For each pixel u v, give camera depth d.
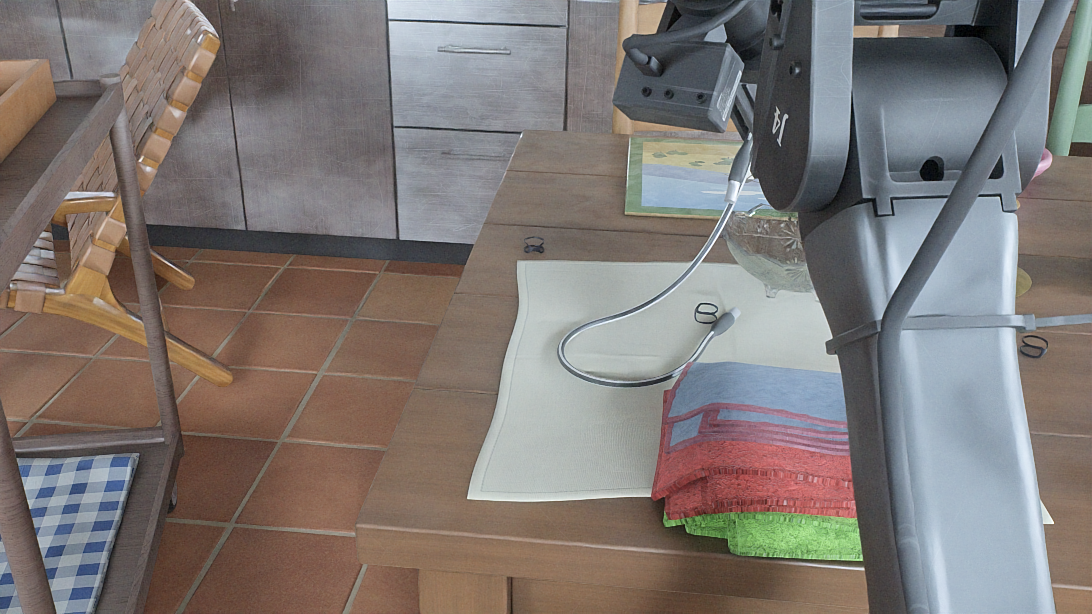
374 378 2.230
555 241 1.019
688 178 1.170
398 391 2.180
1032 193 1.158
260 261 2.743
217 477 1.906
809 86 0.350
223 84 2.519
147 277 1.635
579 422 0.734
